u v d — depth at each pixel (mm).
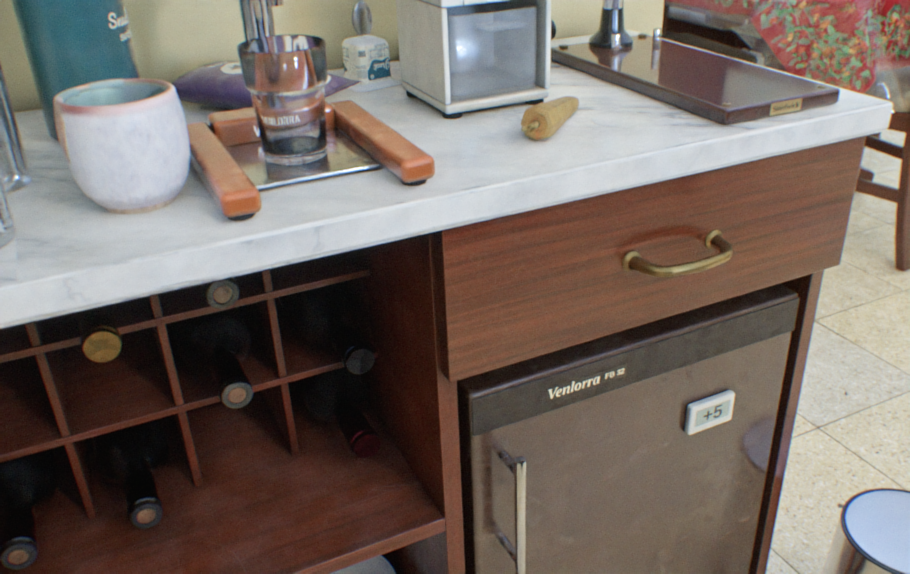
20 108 919
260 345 969
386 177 701
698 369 950
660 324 919
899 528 1143
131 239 602
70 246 594
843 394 1874
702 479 1043
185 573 810
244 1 726
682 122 813
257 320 959
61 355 957
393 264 822
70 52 755
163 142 618
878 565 1090
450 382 793
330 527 859
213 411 1042
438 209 663
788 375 1045
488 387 823
